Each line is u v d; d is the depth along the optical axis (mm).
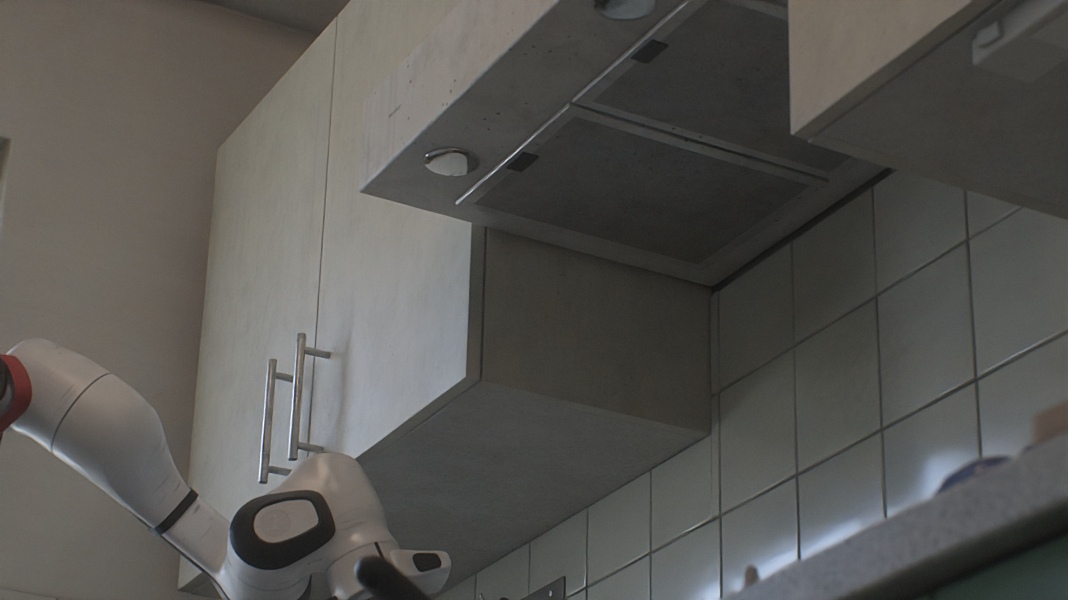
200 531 2669
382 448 2771
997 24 1883
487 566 3149
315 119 3198
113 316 3508
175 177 3647
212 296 3425
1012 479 1233
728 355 2708
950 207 2386
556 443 2743
